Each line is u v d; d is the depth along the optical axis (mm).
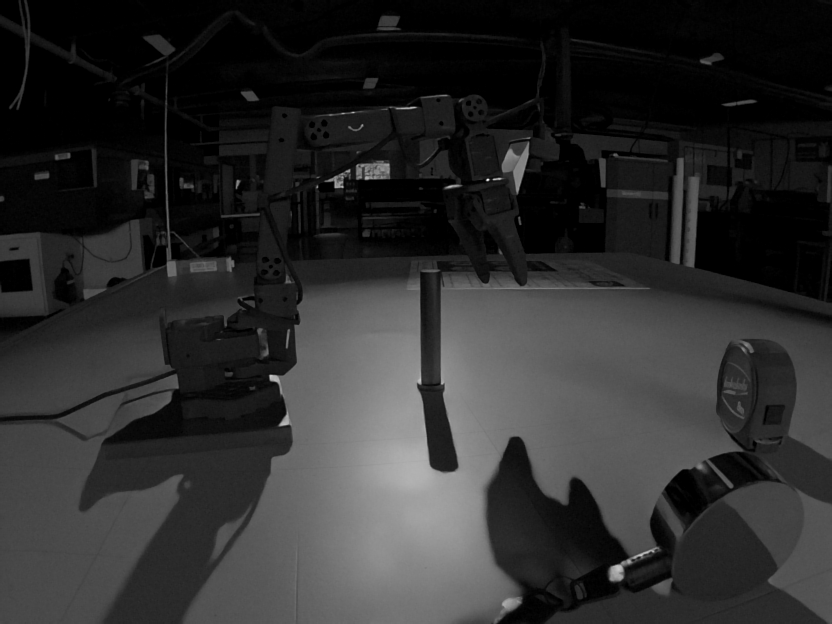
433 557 264
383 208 16243
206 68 9360
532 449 385
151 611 205
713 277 1191
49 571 218
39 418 397
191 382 410
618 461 360
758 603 201
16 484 293
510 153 473
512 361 594
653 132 17388
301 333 717
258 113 14944
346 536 282
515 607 219
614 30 8690
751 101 11214
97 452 356
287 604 223
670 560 205
